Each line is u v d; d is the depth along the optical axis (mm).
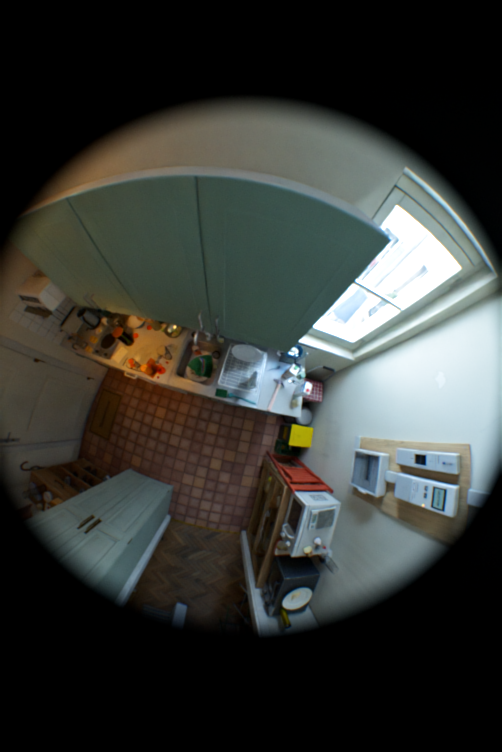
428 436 449
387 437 692
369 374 1002
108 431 1548
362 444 855
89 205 159
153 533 890
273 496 1214
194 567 1049
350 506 713
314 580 484
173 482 1493
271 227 220
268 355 1301
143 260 330
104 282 427
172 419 1782
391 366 805
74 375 1275
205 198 181
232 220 219
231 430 1849
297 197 159
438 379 470
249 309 472
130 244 277
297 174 245
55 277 388
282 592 440
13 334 524
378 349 912
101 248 280
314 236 214
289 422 1856
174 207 196
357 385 1111
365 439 846
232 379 1167
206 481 1566
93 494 737
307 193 158
